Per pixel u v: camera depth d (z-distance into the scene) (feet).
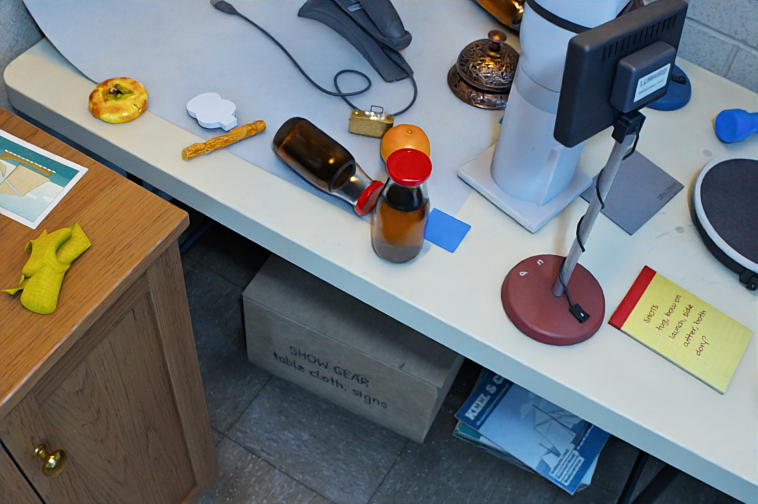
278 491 4.905
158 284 2.986
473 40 3.877
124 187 2.917
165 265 2.968
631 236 3.160
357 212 3.057
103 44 3.606
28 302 2.544
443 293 2.923
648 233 3.177
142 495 3.835
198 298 5.769
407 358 4.672
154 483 3.906
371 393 4.986
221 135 3.287
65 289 2.617
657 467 5.154
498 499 4.964
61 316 2.550
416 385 4.686
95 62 3.550
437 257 3.025
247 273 5.940
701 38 3.873
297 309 4.832
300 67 3.622
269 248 3.158
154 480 3.888
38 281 2.551
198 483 4.417
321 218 3.104
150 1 3.812
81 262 2.692
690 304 2.941
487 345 2.806
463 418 5.137
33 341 2.482
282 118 3.432
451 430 5.255
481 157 3.303
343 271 2.983
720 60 3.891
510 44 3.881
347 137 3.386
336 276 3.031
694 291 3.006
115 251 2.732
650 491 3.435
